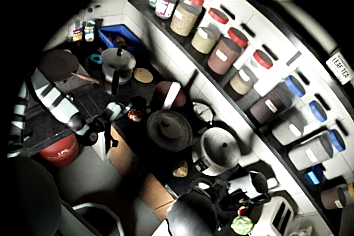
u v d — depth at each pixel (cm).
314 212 93.3
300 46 41.5
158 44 101.9
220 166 83.0
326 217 64.9
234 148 91.8
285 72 66.8
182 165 88.8
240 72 64.2
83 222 37.2
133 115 84.1
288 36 42.0
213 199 57.6
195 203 25.9
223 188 65.2
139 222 146.1
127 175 134.5
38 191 10.9
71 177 135.0
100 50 95.0
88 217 110.0
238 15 65.0
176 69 104.5
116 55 86.0
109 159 149.1
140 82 104.0
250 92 75.5
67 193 128.8
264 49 66.9
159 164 87.1
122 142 99.8
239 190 89.2
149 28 98.7
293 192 97.4
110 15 95.9
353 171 67.4
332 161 72.6
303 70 61.7
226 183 67.3
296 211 103.3
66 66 70.9
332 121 64.3
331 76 41.3
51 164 119.4
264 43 65.5
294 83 53.0
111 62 83.2
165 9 66.1
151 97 103.0
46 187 11.7
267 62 57.4
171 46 96.7
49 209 11.6
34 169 11.4
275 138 69.1
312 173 68.8
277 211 85.6
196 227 24.0
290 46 59.9
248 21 64.1
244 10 62.2
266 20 59.6
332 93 58.9
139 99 82.2
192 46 70.2
